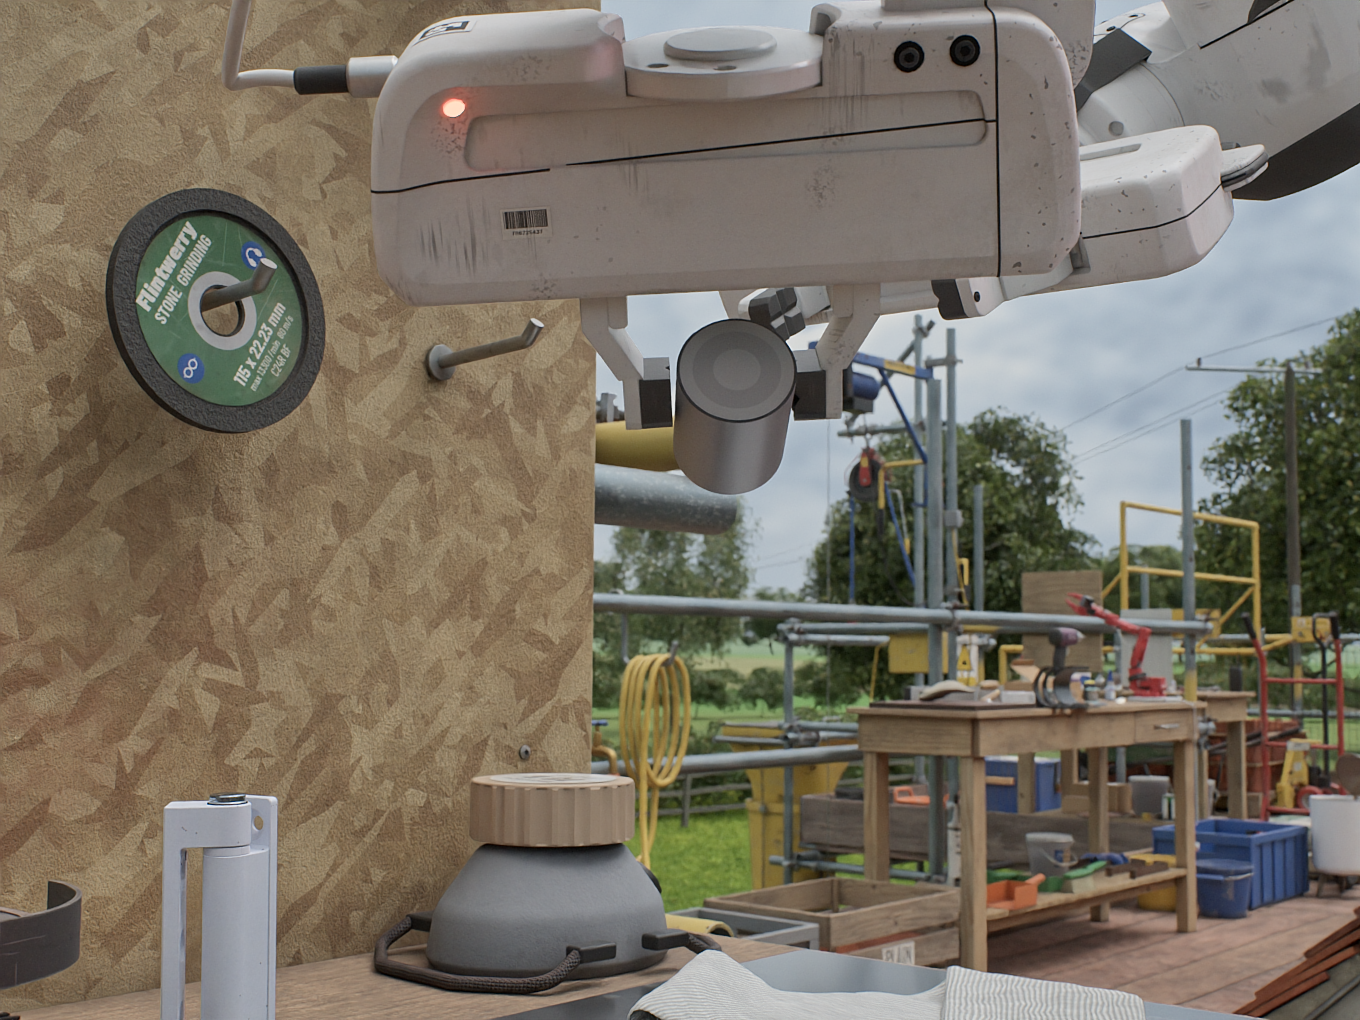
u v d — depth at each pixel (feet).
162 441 2.582
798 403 1.626
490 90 1.423
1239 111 2.173
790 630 27.855
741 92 1.409
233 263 2.536
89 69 2.517
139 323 2.398
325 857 2.780
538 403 3.218
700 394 1.583
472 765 3.042
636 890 2.734
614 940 2.649
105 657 2.490
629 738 13.739
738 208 1.501
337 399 2.846
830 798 27.690
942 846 17.939
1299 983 8.010
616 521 4.321
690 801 116.094
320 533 2.805
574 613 3.267
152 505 2.563
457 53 1.408
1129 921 19.560
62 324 2.462
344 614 2.835
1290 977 7.877
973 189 1.499
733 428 1.581
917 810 26.147
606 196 1.493
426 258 1.514
